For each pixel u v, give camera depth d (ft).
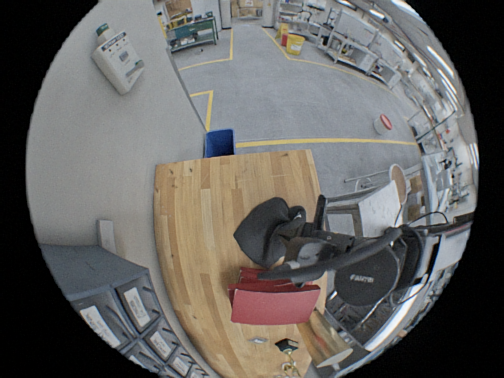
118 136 0.624
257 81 5.689
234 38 8.386
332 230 3.588
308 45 8.388
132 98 0.714
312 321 0.467
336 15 5.926
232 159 1.170
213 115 4.938
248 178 1.118
